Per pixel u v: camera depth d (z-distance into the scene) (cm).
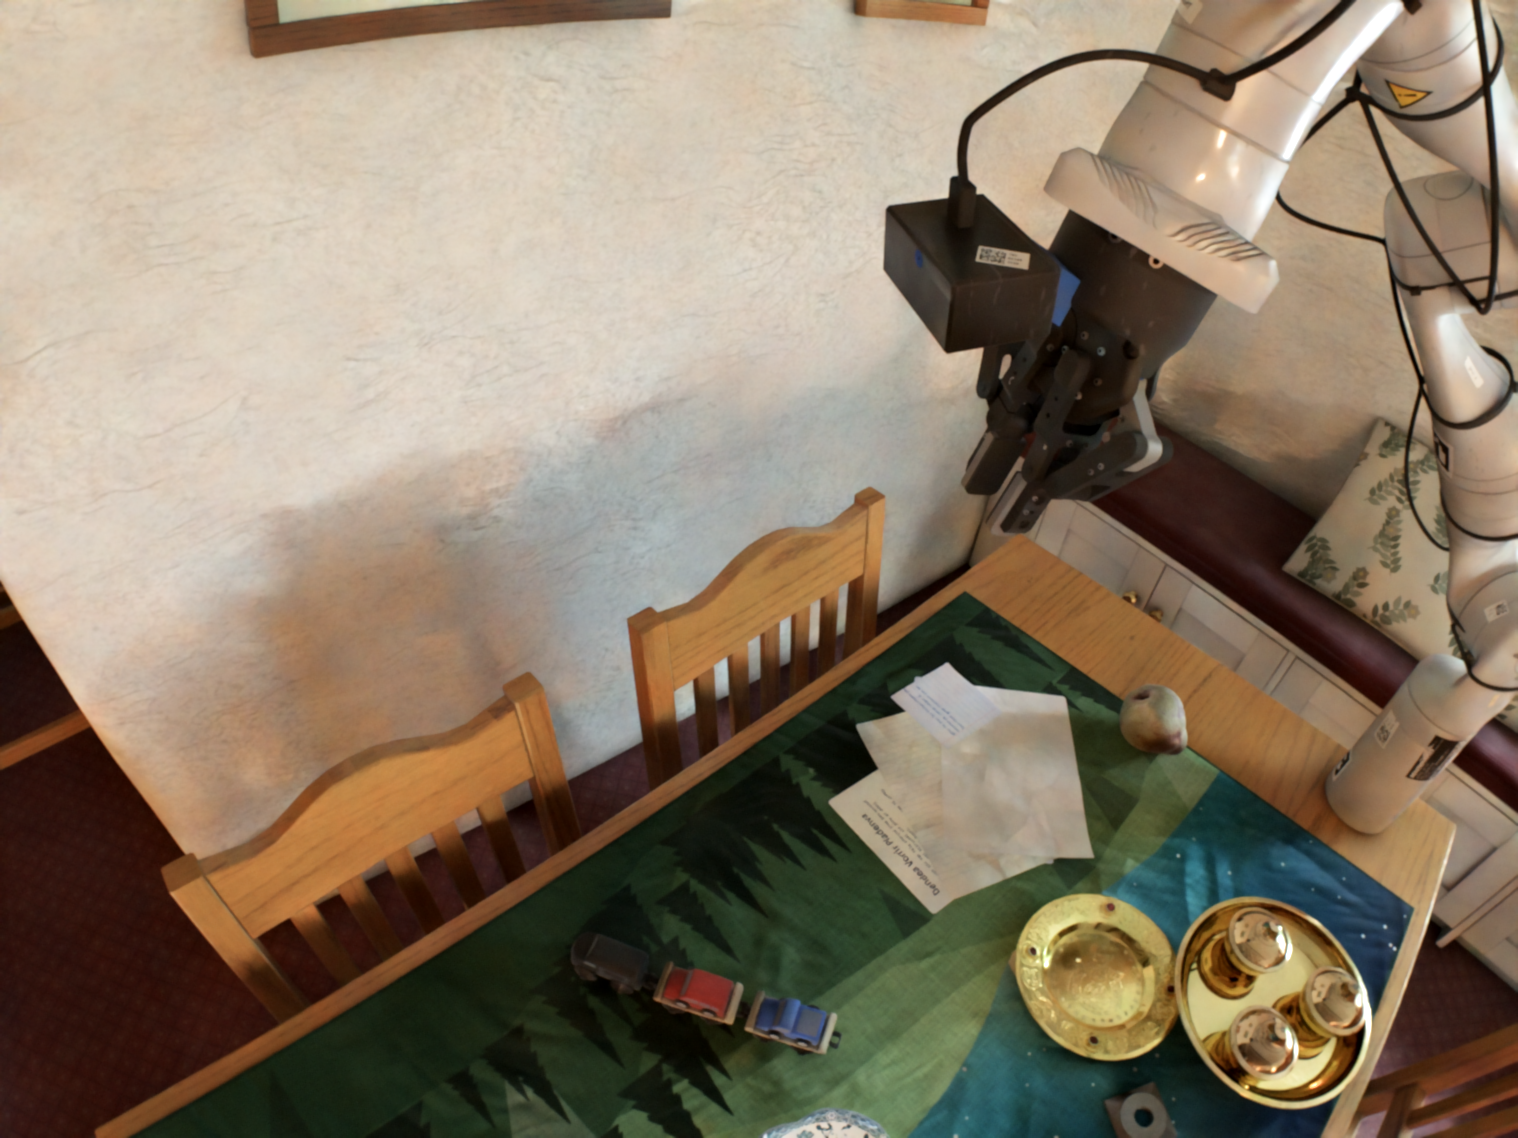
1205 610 165.2
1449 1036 119.9
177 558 86.2
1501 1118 54.4
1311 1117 53.4
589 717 153.9
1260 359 178.1
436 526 109.0
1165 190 28.3
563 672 142.0
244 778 109.0
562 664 140.7
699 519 142.9
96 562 79.4
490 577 120.1
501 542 118.0
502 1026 58.3
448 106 79.6
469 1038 57.2
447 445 103.4
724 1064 57.8
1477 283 39.7
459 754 69.2
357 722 118.1
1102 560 184.6
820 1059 58.6
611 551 133.5
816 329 135.0
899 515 185.5
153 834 137.5
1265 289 26.0
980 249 30.1
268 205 73.5
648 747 89.5
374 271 84.8
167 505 82.3
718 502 143.6
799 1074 57.6
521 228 93.4
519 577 123.9
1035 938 66.5
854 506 98.8
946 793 79.1
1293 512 176.2
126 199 64.0
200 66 62.1
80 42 53.9
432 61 75.7
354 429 93.6
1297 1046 54.9
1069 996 63.1
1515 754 121.1
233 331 78.0
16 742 130.0
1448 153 31.7
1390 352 152.1
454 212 87.0
